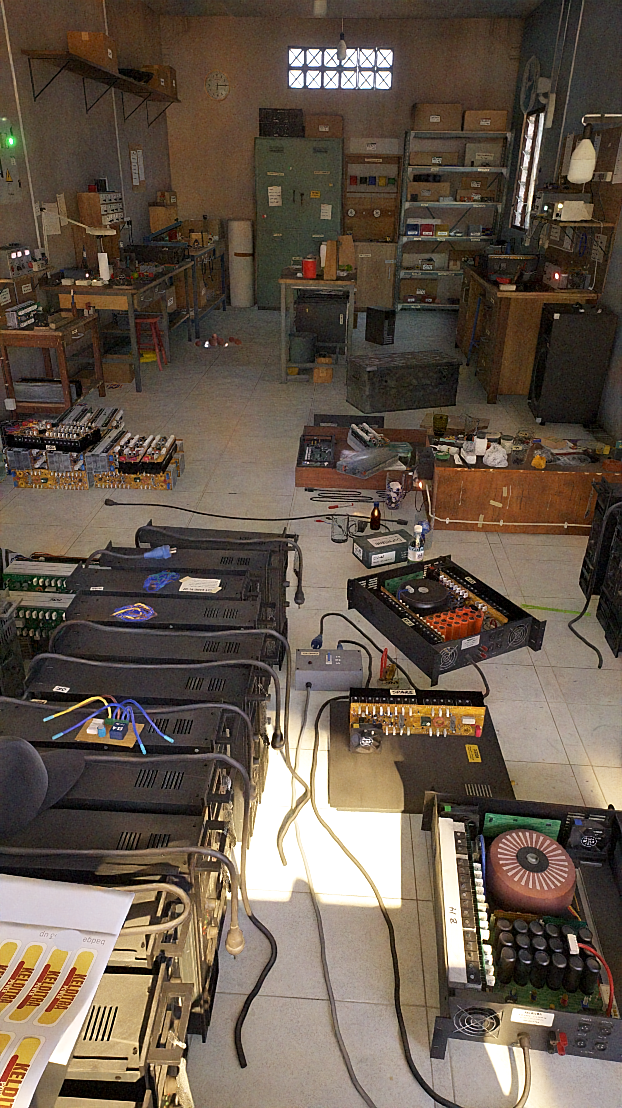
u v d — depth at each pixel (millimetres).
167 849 1287
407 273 9234
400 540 3364
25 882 1042
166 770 1500
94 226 6082
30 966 931
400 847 1926
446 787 2097
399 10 8066
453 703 2264
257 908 1761
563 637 2822
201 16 8557
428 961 1652
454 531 3655
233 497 3994
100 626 1918
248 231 9272
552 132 6958
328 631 2830
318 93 8826
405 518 3785
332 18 8491
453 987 1493
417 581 2961
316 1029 1520
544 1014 1435
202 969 1415
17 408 5081
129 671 1795
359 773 2140
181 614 2030
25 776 1358
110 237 6756
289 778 2137
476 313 6645
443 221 9374
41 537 3517
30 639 2591
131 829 1365
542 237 6974
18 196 4826
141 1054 1001
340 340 7086
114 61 6095
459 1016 1500
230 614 2119
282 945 1679
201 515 3776
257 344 7619
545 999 1565
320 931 1700
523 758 2229
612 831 1877
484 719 2363
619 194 5059
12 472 3995
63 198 5944
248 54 8693
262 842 1933
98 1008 1159
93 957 945
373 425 4757
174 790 1452
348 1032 1516
